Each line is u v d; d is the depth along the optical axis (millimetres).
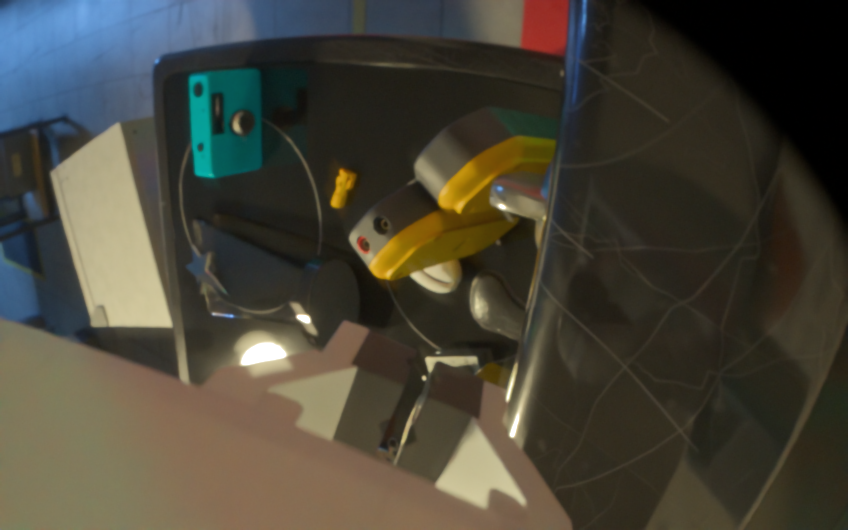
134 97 1957
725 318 72
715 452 88
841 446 408
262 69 386
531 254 339
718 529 96
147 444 53
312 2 1151
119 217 1045
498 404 92
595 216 83
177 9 1459
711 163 58
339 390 89
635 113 63
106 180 1001
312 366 84
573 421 113
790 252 55
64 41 1999
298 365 83
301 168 436
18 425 50
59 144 2629
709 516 96
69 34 1936
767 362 70
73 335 3669
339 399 91
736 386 78
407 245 265
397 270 287
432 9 962
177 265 657
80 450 50
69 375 57
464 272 390
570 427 115
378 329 488
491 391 95
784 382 70
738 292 68
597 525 120
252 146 441
